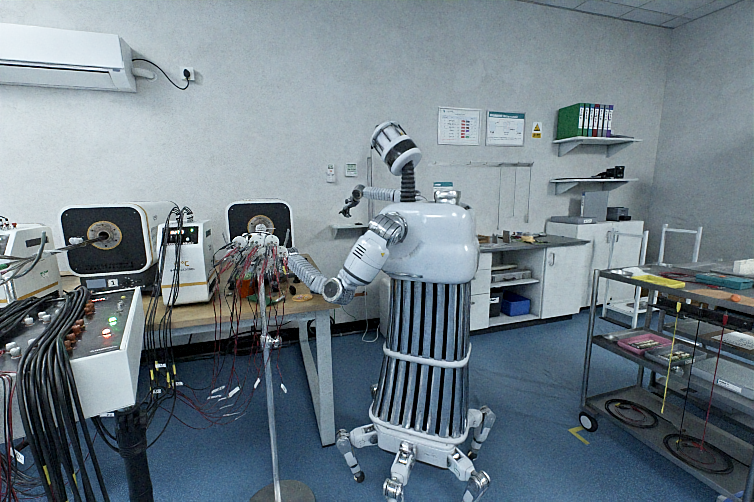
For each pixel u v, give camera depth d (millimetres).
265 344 1167
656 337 1668
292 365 2464
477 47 2998
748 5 3083
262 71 2506
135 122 2319
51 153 2207
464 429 1333
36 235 1409
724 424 1774
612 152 3600
